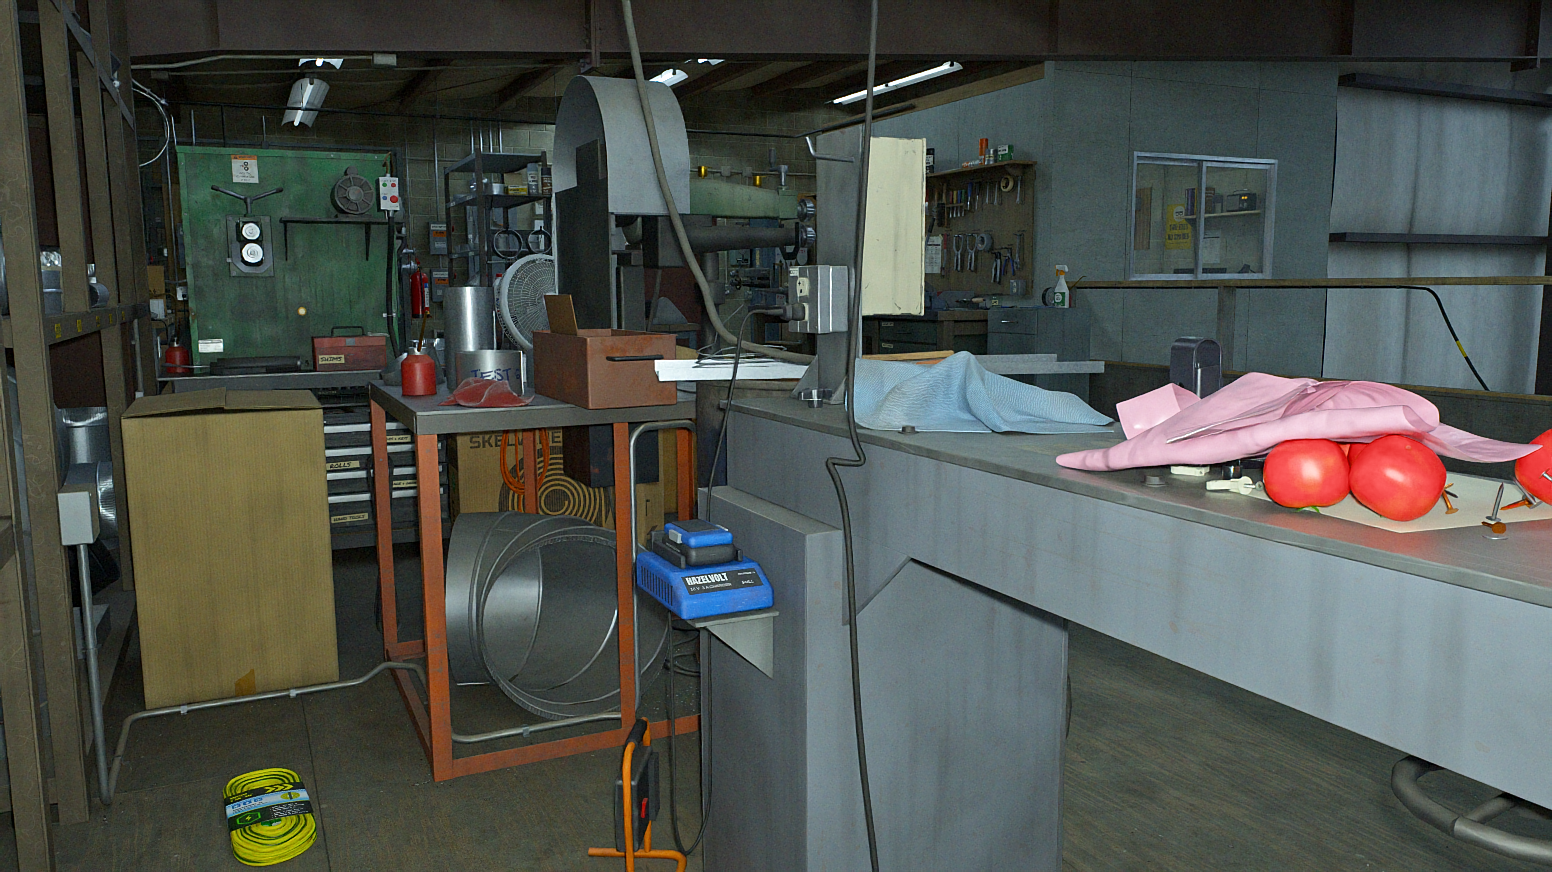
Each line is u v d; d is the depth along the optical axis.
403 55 5.371
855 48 6.393
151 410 2.756
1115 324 7.702
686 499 3.533
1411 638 0.751
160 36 4.907
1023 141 7.554
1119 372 7.030
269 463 2.856
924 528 1.284
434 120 11.223
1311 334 8.566
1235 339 8.220
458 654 2.769
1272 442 0.881
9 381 2.613
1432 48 8.529
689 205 2.790
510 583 3.199
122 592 3.526
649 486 4.622
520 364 2.630
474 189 7.169
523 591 3.202
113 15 4.612
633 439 2.507
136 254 4.747
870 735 1.522
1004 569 1.152
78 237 2.741
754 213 2.975
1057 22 6.885
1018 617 1.611
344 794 2.326
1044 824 1.680
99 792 2.237
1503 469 4.922
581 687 2.925
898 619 1.520
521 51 5.494
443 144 11.348
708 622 1.484
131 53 4.785
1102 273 7.599
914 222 1.728
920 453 1.259
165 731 2.665
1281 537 0.826
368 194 4.065
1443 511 0.874
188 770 2.447
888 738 1.536
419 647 3.217
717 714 1.765
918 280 1.743
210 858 2.068
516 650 3.123
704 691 1.810
